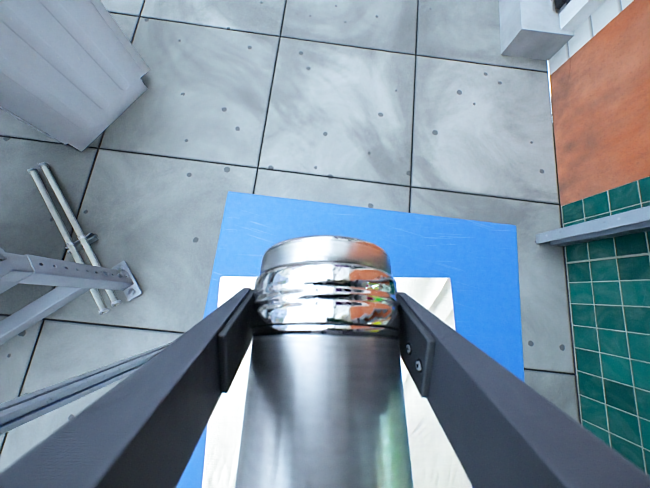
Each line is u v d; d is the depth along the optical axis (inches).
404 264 12.35
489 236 12.85
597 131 50.75
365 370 2.44
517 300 12.27
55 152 53.30
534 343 50.32
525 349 50.01
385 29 63.92
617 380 43.08
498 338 11.86
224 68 59.38
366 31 63.51
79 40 43.23
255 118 57.19
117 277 44.60
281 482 2.10
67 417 43.98
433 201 55.30
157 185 52.97
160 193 52.66
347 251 2.88
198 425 2.13
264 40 61.48
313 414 2.23
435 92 60.93
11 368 45.04
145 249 50.25
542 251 54.23
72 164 52.97
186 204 52.47
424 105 60.06
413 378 2.85
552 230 51.16
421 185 55.92
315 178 55.02
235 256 12.02
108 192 52.16
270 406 2.39
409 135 58.26
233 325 2.72
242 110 57.43
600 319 46.49
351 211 12.75
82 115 49.84
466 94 61.24
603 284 46.65
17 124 54.11
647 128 43.00
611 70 49.60
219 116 56.85
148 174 53.35
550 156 58.95
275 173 54.80
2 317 46.62
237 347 2.88
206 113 56.84
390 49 62.79
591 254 49.20
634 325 41.68
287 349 2.52
